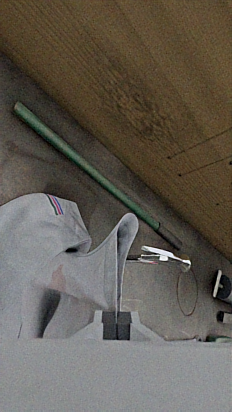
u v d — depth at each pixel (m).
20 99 0.317
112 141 0.395
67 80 0.314
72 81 0.313
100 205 0.391
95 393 0.070
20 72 0.322
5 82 0.306
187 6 0.208
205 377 0.078
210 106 0.286
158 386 0.073
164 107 0.306
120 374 0.078
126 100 0.314
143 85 0.288
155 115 0.322
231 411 0.066
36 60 0.302
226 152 0.342
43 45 0.281
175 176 0.428
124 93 0.306
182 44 0.236
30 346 0.090
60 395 0.069
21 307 0.274
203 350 0.092
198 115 0.302
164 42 0.239
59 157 0.348
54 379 0.074
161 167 0.417
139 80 0.284
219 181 0.404
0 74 0.302
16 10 0.254
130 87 0.296
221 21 0.210
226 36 0.219
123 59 0.267
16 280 0.277
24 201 0.273
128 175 0.450
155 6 0.215
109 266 0.184
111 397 0.069
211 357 0.088
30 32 0.271
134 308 0.415
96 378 0.075
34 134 0.325
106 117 0.352
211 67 0.247
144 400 0.068
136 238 0.442
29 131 0.320
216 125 0.307
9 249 0.273
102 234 0.386
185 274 0.543
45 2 0.239
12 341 0.093
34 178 0.316
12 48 0.297
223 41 0.223
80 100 0.338
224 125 0.303
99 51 0.267
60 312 0.250
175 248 0.516
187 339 0.515
